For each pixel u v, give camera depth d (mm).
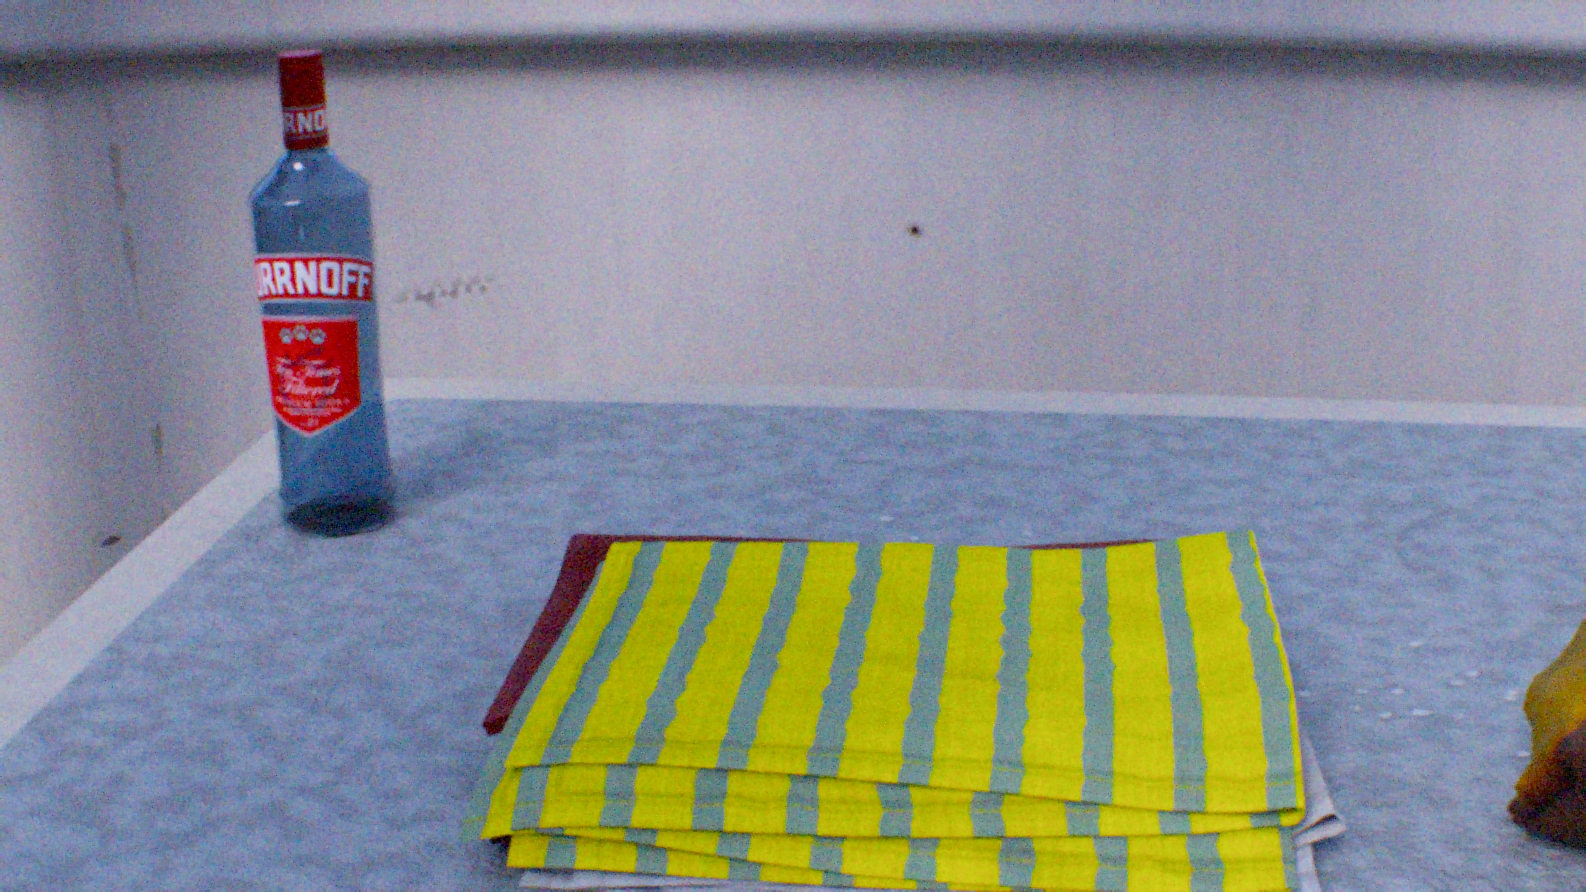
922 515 671
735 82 898
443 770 512
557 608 565
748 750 471
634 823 454
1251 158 875
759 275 925
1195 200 885
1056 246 901
